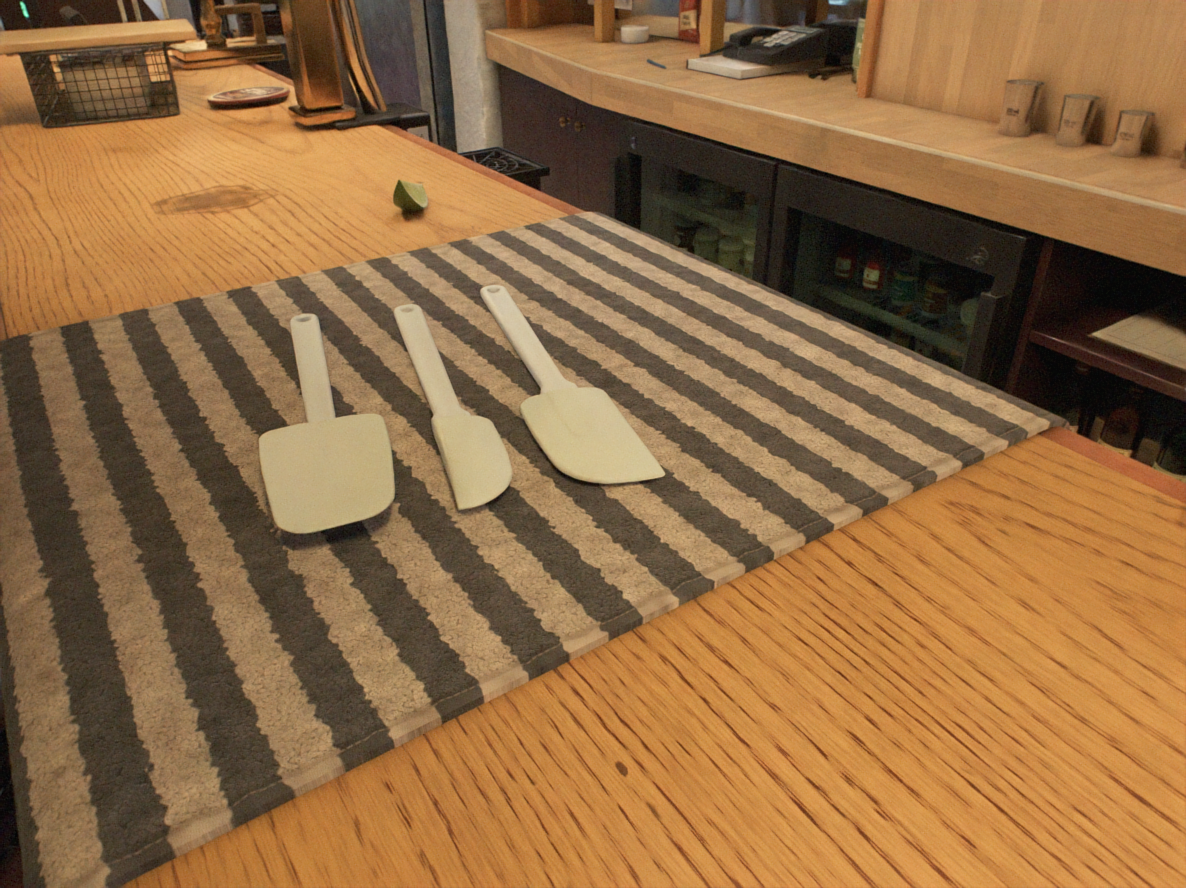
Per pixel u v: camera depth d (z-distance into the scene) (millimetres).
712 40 2383
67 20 1902
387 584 355
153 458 439
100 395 496
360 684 310
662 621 340
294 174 910
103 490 415
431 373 493
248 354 538
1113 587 352
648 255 674
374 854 259
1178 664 316
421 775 282
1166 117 1484
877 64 1930
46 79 1240
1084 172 1430
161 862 256
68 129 1118
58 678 315
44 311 612
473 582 355
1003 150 1558
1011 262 1502
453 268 658
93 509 402
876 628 335
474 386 498
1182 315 1581
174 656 322
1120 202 1326
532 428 445
